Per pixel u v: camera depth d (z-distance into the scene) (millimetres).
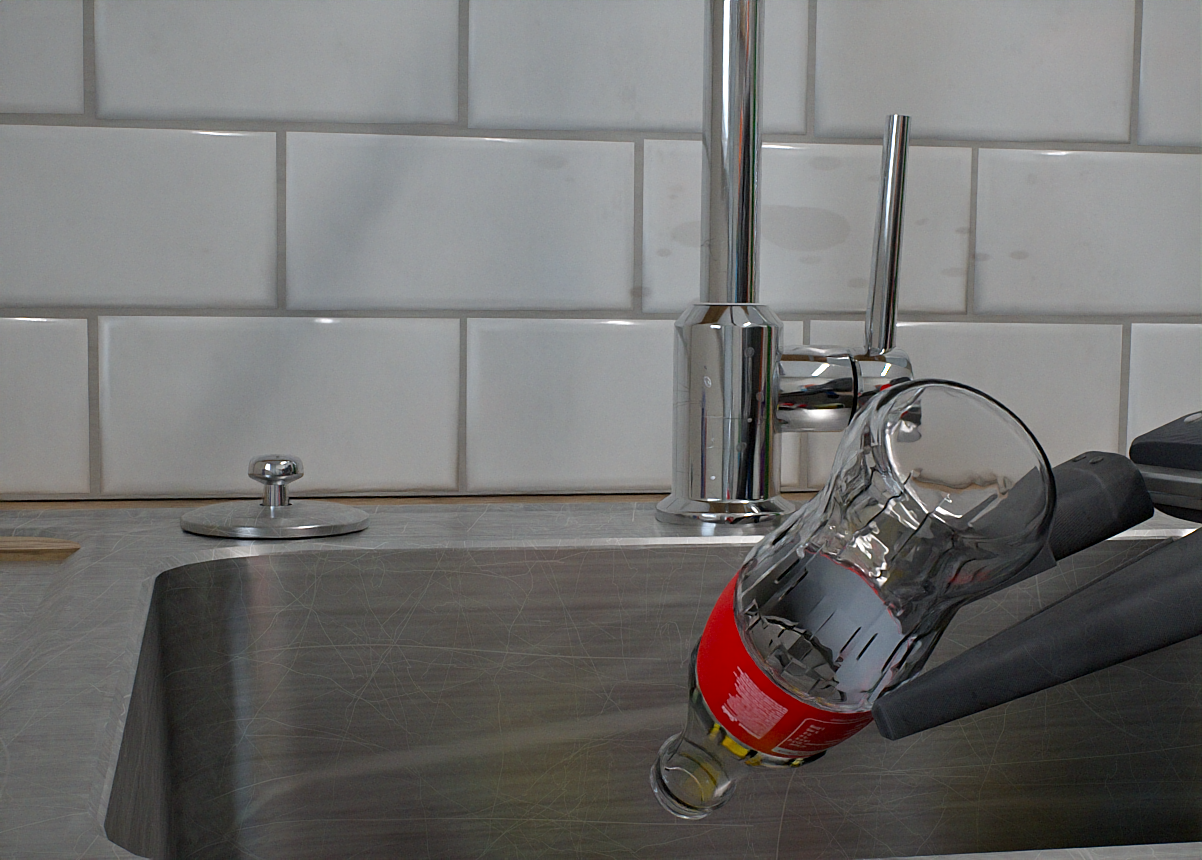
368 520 702
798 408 728
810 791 699
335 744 666
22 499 790
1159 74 868
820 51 837
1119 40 863
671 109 826
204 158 791
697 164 830
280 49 793
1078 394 875
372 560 667
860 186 845
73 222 783
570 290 825
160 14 782
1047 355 870
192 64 786
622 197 826
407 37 802
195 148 790
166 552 639
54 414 788
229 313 800
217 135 791
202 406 799
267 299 800
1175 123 871
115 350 790
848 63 839
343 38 797
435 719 672
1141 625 450
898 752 705
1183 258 878
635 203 829
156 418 796
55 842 315
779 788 697
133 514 732
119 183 785
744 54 716
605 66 819
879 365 734
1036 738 716
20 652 492
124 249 787
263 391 803
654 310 834
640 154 827
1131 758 723
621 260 828
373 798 668
